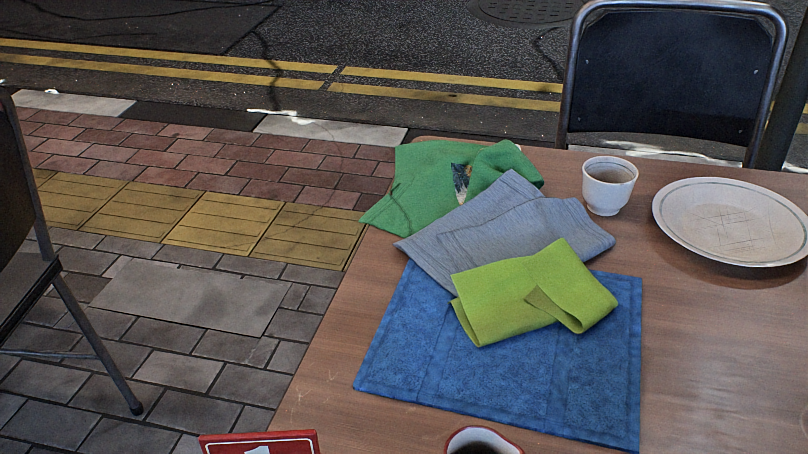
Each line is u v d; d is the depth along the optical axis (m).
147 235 2.071
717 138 1.304
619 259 0.758
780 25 1.174
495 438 0.481
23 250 2.029
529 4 3.686
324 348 0.660
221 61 3.180
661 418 0.582
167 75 3.064
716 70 1.253
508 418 0.581
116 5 3.905
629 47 1.270
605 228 0.806
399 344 0.656
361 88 2.891
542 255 0.715
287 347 1.675
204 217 2.146
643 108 1.321
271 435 0.354
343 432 0.580
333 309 0.705
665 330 0.667
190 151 2.492
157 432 1.477
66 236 2.081
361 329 0.680
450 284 0.719
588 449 0.559
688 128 1.317
